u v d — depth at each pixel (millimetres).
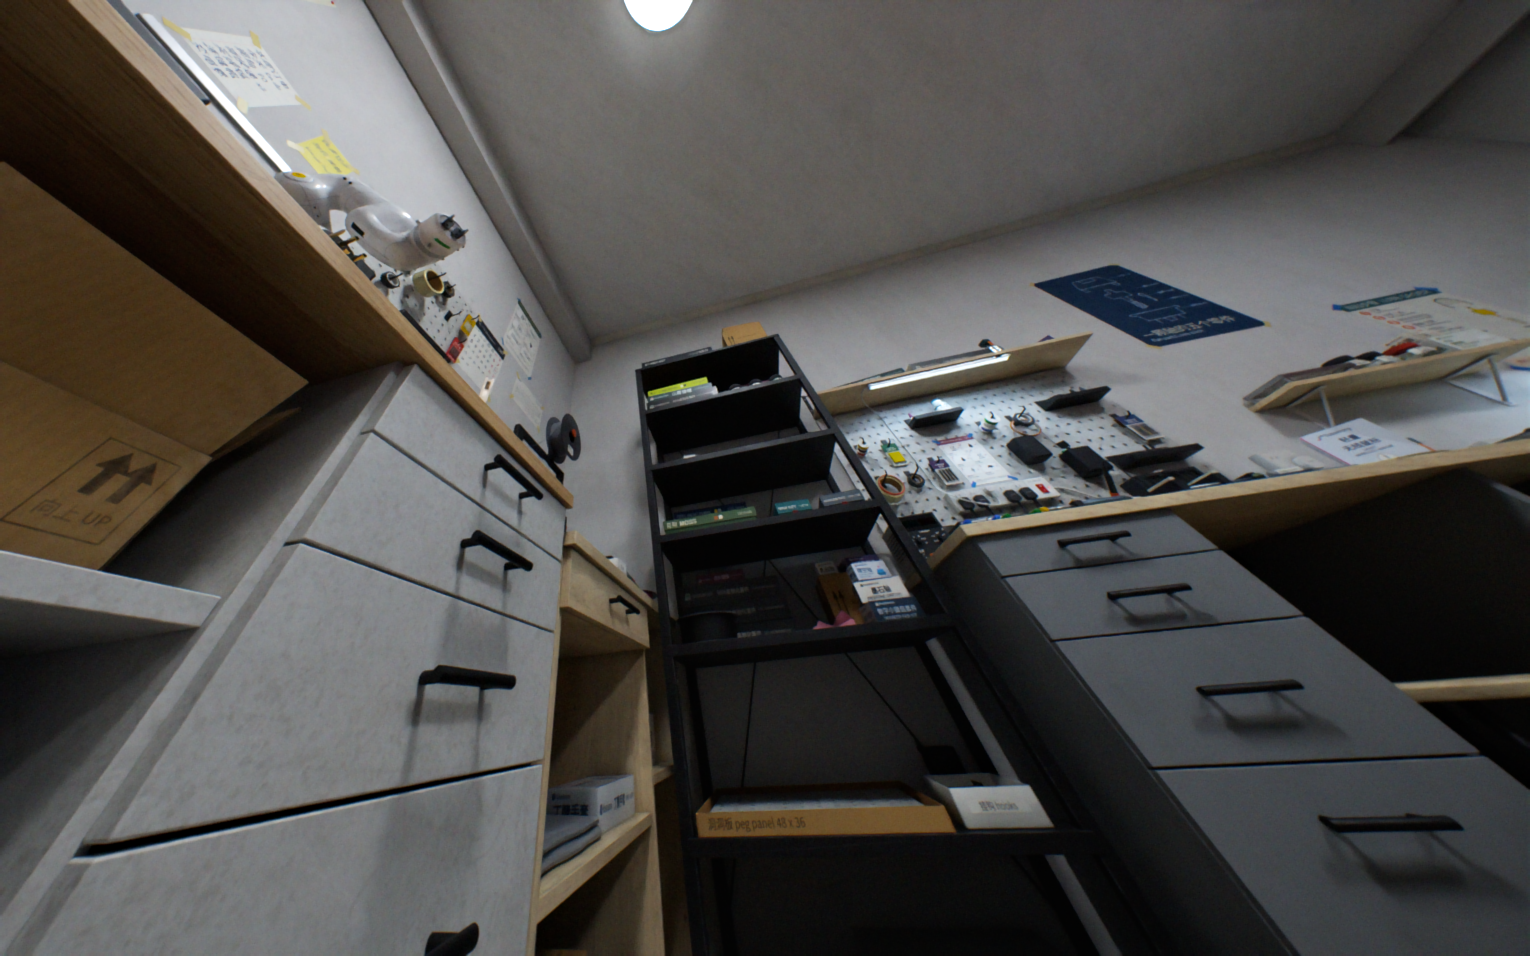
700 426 1696
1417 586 745
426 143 1495
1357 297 1425
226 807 184
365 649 268
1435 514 706
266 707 208
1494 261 1373
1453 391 1141
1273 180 1987
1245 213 1882
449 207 1540
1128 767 576
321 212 685
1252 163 2112
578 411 2315
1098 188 2204
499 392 1543
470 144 1678
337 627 253
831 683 1083
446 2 1498
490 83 1692
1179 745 545
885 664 1078
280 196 284
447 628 344
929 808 664
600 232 2230
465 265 1543
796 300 2476
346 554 273
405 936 245
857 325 2130
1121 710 583
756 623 1108
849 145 1961
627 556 1543
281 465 308
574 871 464
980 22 1633
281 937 190
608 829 636
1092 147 2035
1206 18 1666
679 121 1840
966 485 1339
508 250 2041
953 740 940
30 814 159
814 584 1274
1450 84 1745
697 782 1019
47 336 197
